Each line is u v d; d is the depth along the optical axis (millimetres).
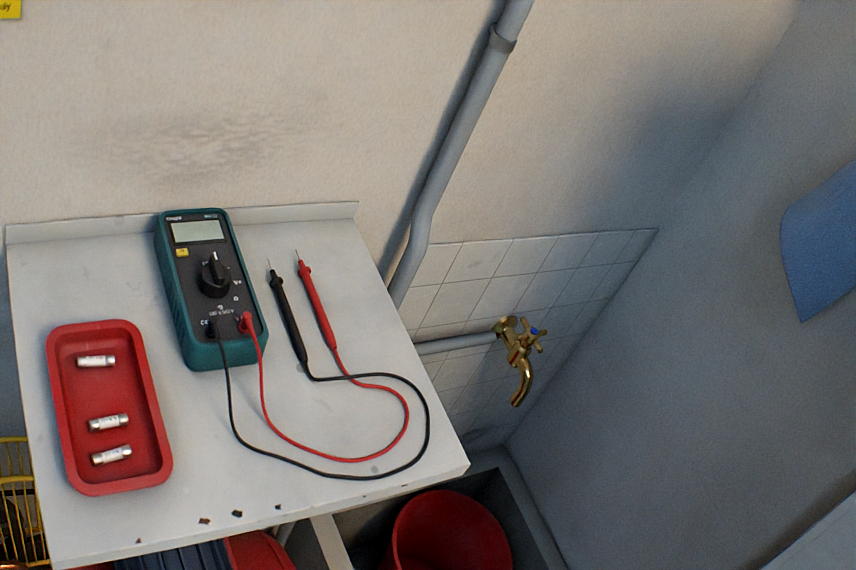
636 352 1448
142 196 778
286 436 714
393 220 1007
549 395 1678
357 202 937
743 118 1186
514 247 1176
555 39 887
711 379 1292
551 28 870
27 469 1031
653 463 1423
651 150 1167
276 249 869
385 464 740
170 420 676
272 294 824
